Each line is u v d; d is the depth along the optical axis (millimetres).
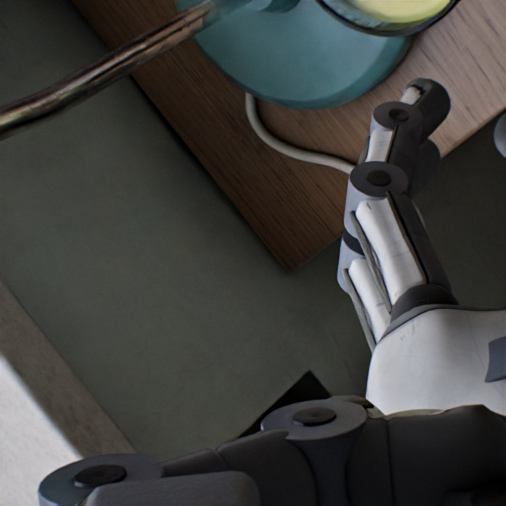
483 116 648
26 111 511
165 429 665
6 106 508
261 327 742
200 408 686
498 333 311
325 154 711
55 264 674
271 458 176
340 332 780
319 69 663
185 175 765
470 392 302
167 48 581
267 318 749
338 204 724
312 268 793
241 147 746
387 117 390
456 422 180
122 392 660
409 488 178
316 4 644
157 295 706
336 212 728
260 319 745
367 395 331
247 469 174
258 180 749
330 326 777
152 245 722
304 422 183
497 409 296
